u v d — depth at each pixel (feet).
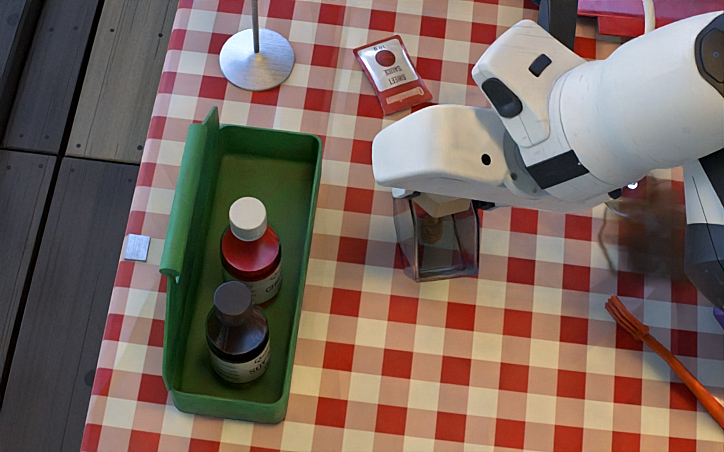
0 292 5.923
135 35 6.641
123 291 3.367
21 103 6.411
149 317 3.338
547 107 2.594
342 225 3.495
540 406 3.285
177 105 3.642
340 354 3.320
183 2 3.814
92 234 6.094
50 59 6.545
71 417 5.665
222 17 3.793
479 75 2.629
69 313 5.898
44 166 6.251
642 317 3.418
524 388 3.305
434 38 3.800
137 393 3.239
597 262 3.485
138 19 6.690
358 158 3.594
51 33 6.621
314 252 3.453
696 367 3.359
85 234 6.092
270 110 3.651
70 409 5.682
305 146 3.466
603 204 3.570
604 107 2.449
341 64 3.737
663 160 2.441
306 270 3.362
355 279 3.422
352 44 3.772
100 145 6.322
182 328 3.173
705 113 2.284
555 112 2.571
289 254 3.427
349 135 3.627
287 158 3.542
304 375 3.288
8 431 5.613
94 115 6.401
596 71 2.521
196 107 3.642
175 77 3.686
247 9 3.811
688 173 2.601
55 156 6.291
